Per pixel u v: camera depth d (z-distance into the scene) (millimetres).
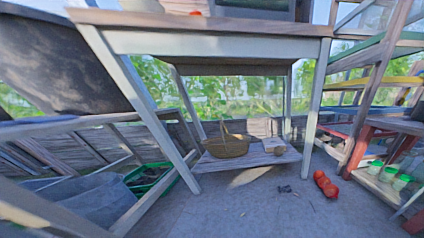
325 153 1415
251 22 423
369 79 634
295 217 673
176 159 671
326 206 734
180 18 388
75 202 475
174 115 950
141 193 797
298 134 1489
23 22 401
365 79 662
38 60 444
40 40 430
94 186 645
